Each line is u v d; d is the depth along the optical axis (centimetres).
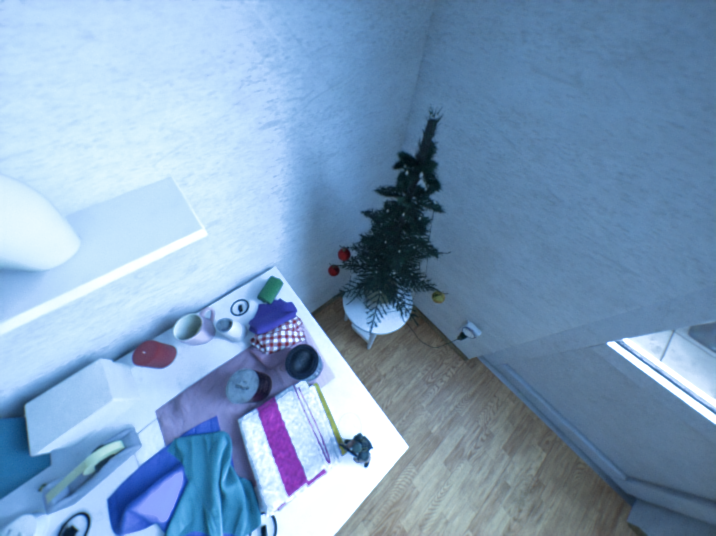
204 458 52.0
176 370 63.8
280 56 42.2
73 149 33.7
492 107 56.4
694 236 42.5
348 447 47.8
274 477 49.7
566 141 49.2
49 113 30.2
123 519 45.5
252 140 49.3
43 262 30.7
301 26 41.1
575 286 64.0
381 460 54.0
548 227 61.2
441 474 108.1
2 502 49.3
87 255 33.9
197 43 34.4
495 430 117.6
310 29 42.3
